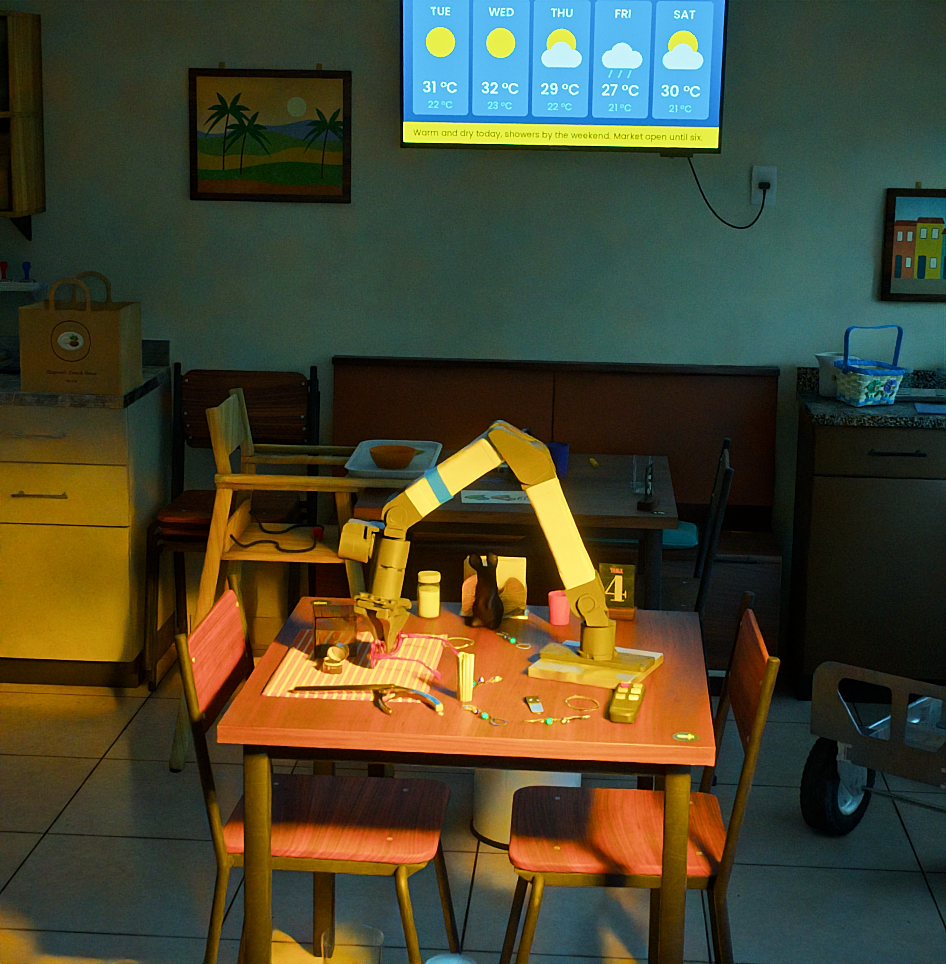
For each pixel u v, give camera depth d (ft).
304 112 18.725
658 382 18.913
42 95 18.925
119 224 19.143
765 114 18.474
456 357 19.160
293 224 19.016
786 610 19.426
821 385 18.529
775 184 18.572
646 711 10.245
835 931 13.234
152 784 15.813
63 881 13.849
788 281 18.773
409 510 10.739
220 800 15.482
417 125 18.443
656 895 12.397
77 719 17.411
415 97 18.359
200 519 17.782
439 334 19.127
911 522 17.663
